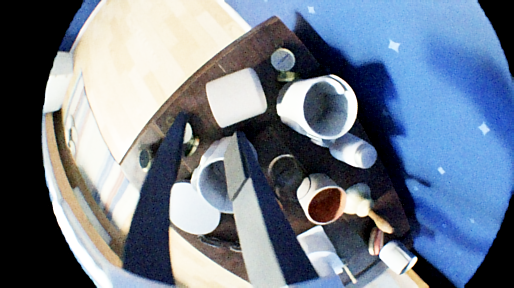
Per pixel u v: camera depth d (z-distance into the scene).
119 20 0.611
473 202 0.168
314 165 0.391
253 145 0.366
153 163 0.050
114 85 0.699
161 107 0.332
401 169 0.458
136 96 0.743
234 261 0.402
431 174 0.314
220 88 0.270
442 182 0.279
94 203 0.743
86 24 0.435
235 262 0.403
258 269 0.051
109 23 0.586
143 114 0.766
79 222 0.408
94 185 0.730
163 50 0.734
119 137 0.751
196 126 0.344
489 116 0.093
